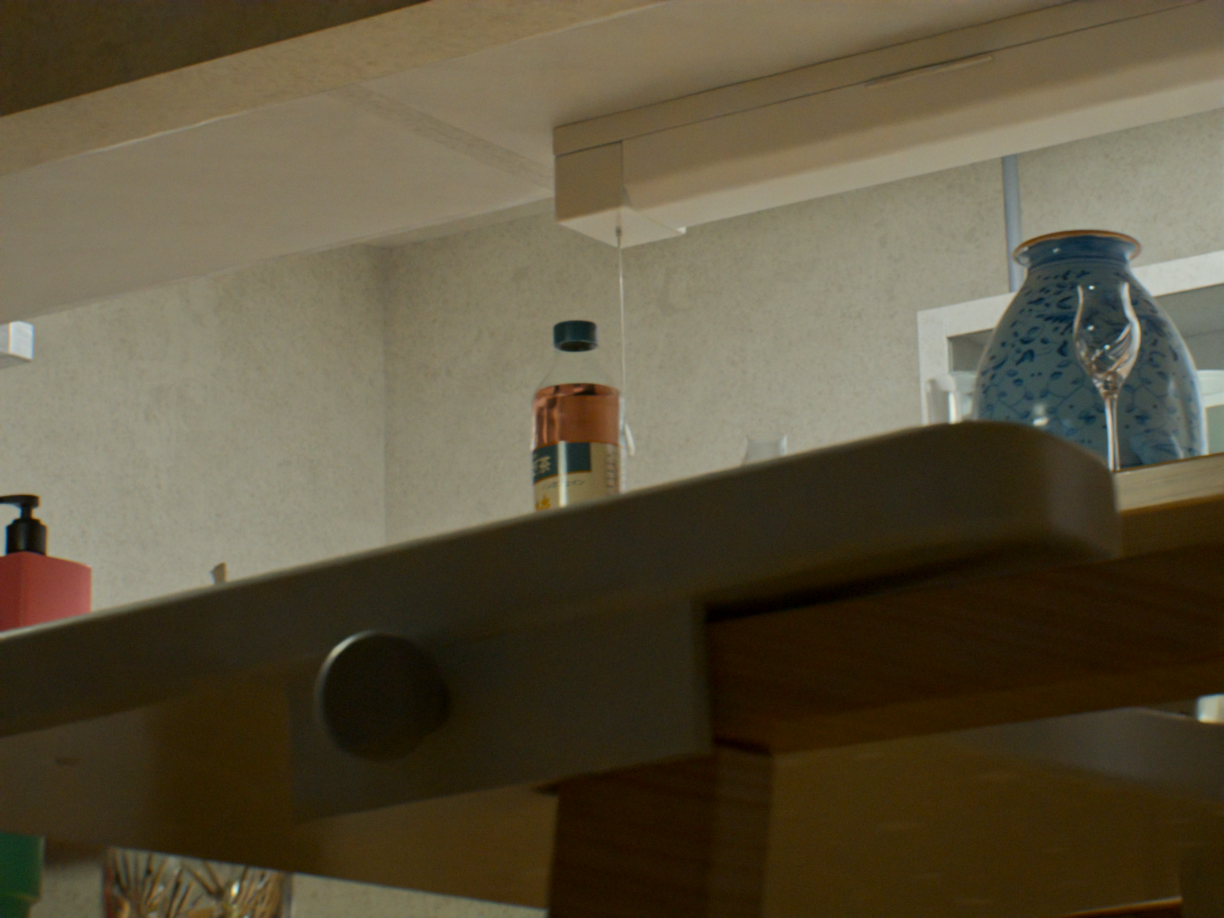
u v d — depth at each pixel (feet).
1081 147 18.249
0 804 2.949
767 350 18.983
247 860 3.294
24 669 2.680
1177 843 3.565
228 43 10.049
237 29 10.043
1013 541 2.312
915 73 10.049
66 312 18.144
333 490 19.738
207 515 18.793
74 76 10.338
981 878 3.702
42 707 2.662
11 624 9.585
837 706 2.350
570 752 2.424
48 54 10.413
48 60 10.408
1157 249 17.889
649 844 2.425
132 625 2.633
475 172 11.082
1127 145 18.111
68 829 3.080
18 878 4.498
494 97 10.439
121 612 2.643
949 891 3.775
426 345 20.204
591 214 10.570
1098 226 18.095
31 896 4.529
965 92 9.973
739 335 19.099
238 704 2.634
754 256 19.161
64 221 11.407
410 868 3.399
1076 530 2.353
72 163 10.872
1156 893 3.892
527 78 10.296
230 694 2.599
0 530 17.456
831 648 2.361
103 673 2.638
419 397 20.147
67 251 11.707
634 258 19.575
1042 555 2.353
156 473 18.509
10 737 2.693
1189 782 3.315
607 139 10.592
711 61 10.214
